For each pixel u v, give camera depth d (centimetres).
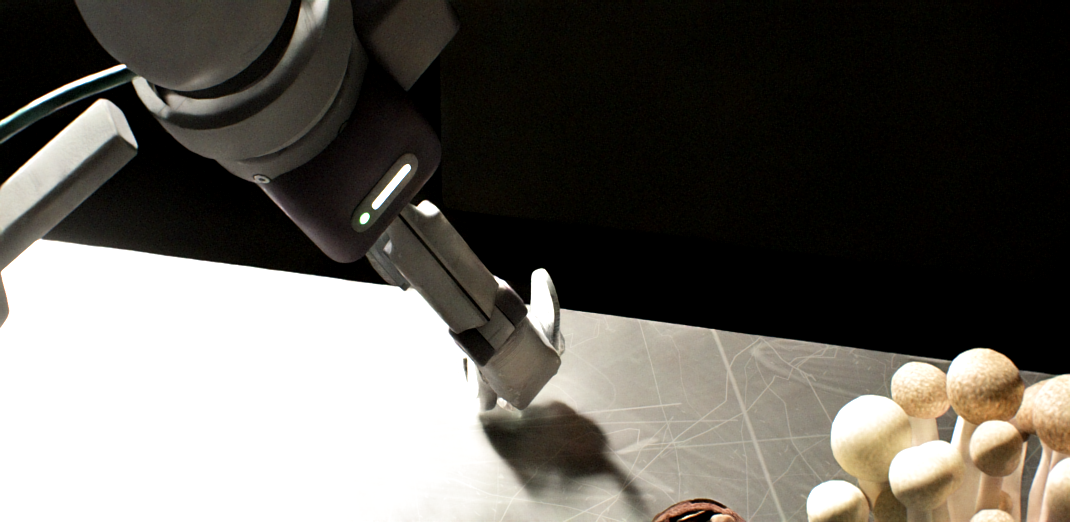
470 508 51.6
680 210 177.5
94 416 53.8
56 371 55.1
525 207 180.4
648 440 53.5
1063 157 167.2
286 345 56.0
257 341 56.1
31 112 37.9
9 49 187.4
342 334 56.3
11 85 190.0
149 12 35.2
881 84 166.0
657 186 176.4
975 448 41.7
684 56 167.7
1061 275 193.1
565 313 57.1
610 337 56.4
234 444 53.2
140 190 200.4
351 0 40.6
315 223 40.0
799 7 162.9
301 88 37.9
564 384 55.0
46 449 52.9
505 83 172.5
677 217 178.0
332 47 38.3
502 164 177.9
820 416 54.3
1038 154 167.5
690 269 186.6
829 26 163.5
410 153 40.6
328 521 51.2
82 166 39.1
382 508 51.6
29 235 39.5
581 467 52.8
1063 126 165.4
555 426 53.8
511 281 191.3
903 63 164.4
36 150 204.8
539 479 52.4
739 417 54.2
